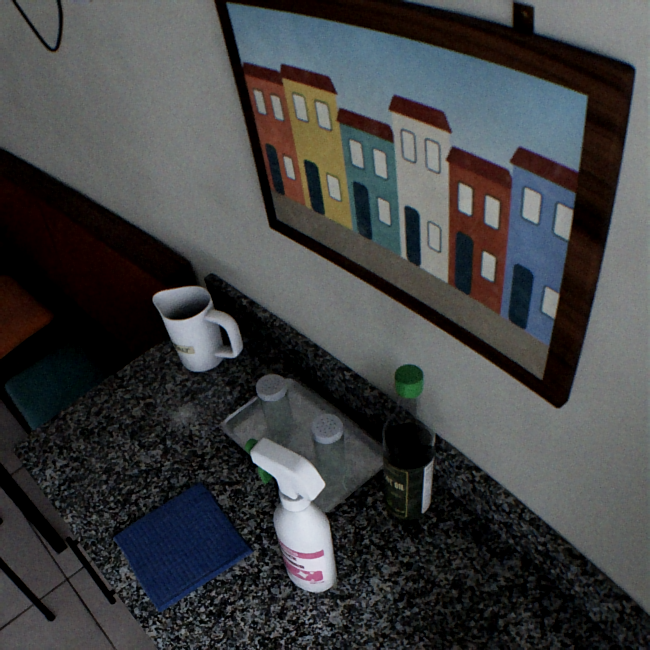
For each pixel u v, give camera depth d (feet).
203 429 3.509
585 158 1.254
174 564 3.130
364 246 2.274
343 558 2.940
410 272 2.152
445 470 2.858
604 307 1.582
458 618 2.662
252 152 2.431
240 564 3.070
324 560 2.656
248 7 1.792
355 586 2.862
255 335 3.707
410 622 2.716
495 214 1.632
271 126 2.201
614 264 1.456
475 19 1.249
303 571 2.741
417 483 2.611
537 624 2.548
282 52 1.844
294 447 3.289
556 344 1.767
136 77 2.826
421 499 2.721
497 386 2.254
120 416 3.720
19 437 8.054
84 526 3.421
